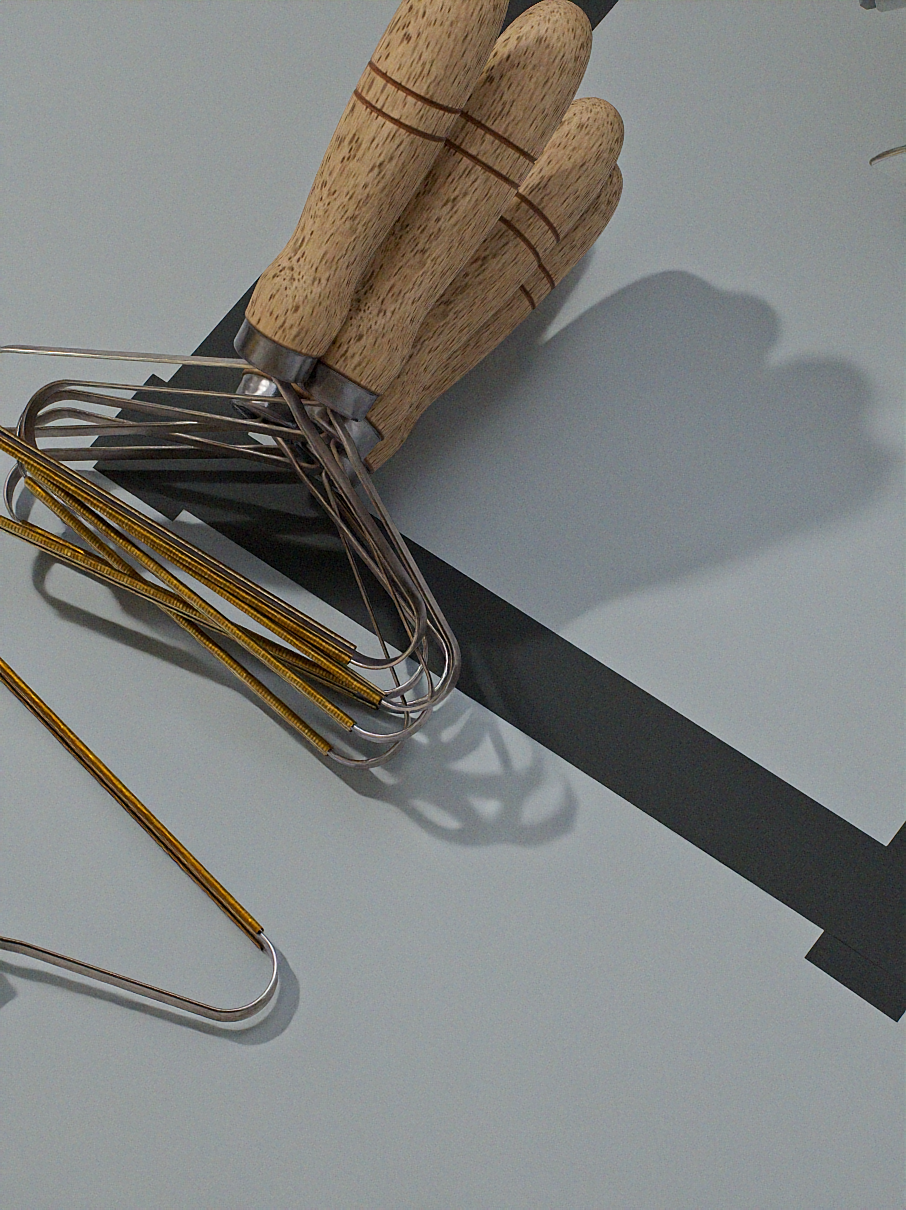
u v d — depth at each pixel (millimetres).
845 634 830
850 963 790
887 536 842
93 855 808
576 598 836
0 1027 788
